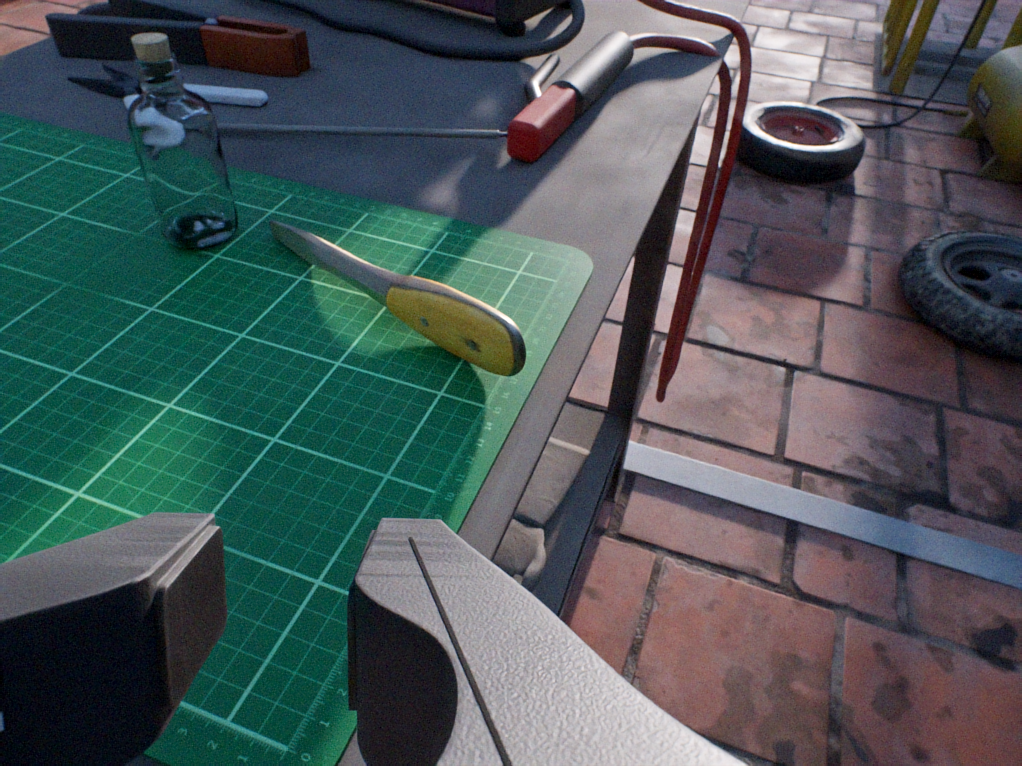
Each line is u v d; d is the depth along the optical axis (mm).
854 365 1569
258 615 245
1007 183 2197
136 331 348
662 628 1109
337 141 506
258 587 253
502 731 59
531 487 1062
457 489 286
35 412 308
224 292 372
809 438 1408
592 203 458
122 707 84
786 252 1880
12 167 455
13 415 306
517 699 63
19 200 428
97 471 286
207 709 222
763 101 2583
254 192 445
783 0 3454
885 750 994
